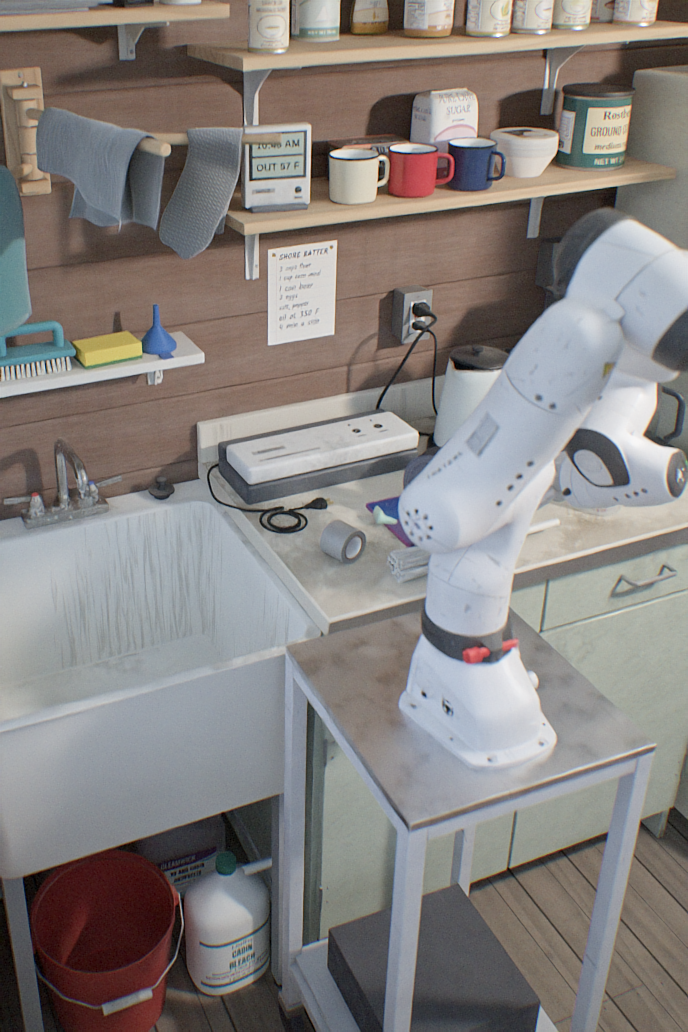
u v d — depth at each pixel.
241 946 1.992
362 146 1.892
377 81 1.961
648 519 1.897
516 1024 1.674
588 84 2.025
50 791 1.600
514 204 2.187
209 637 2.179
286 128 1.723
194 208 1.722
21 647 2.046
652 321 1.129
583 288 1.172
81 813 1.645
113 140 1.459
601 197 2.264
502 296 2.271
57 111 1.607
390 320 2.187
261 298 2.053
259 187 1.756
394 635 1.609
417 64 1.978
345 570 1.770
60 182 1.818
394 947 1.385
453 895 1.855
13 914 1.703
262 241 2.007
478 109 2.065
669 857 2.305
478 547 1.375
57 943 2.040
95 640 2.104
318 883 1.958
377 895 2.025
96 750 1.598
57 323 1.834
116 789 1.651
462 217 2.152
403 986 1.406
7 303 1.633
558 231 2.257
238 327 2.060
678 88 1.984
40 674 2.084
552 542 1.836
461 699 1.375
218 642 2.131
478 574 1.353
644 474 1.482
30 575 1.997
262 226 1.713
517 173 1.947
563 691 1.484
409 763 1.365
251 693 1.668
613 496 1.541
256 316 2.066
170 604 2.140
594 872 2.274
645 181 1.971
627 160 2.064
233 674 1.635
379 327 2.184
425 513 1.259
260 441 2.043
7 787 1.563
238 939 1.980
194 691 1.620
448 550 1.272
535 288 2.296
